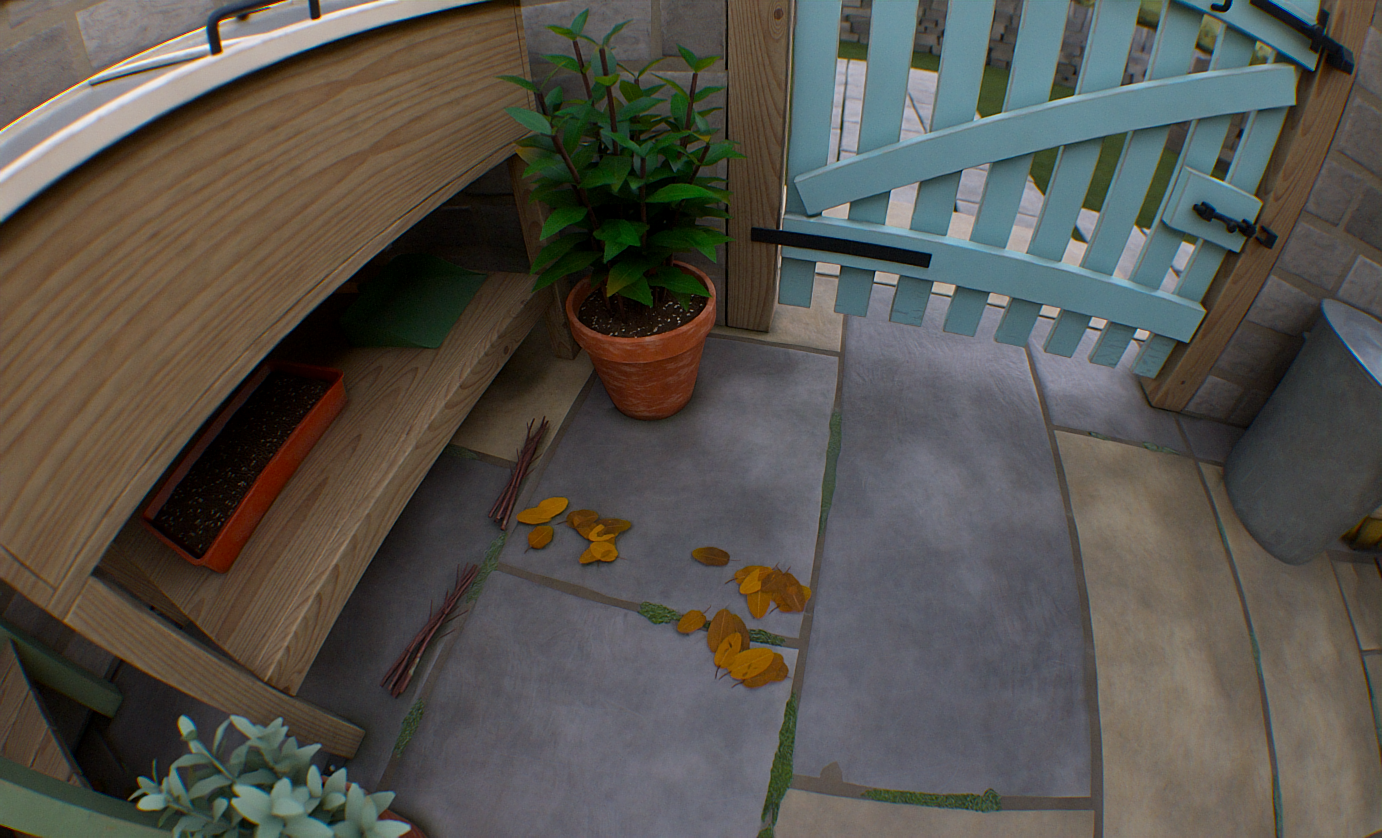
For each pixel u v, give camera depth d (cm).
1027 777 51.8
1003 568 74.4
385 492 61.7
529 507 85.5
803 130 85.0
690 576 76.5
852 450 92.8
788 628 70.2
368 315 87.1
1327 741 39.0
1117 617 65.7
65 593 19.7
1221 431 91.9
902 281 101.6
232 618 46.2
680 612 72.6
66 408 20.4
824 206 91.5
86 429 22.3
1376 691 39.8
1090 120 64.0
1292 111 46.0
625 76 81.8
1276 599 60.7
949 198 86.1
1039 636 65.8
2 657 27.4
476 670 65.5
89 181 18.8
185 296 30.0
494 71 63.0
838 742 58.6
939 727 58.6
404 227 55.6
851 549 78.9
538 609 72.5
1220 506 77.4
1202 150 60.2
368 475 62.6
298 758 32.7
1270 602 60.7
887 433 95.3
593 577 76.5
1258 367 79.7
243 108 30.2
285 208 38.4
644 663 67.1
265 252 37.5
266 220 36.6
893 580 74.7
